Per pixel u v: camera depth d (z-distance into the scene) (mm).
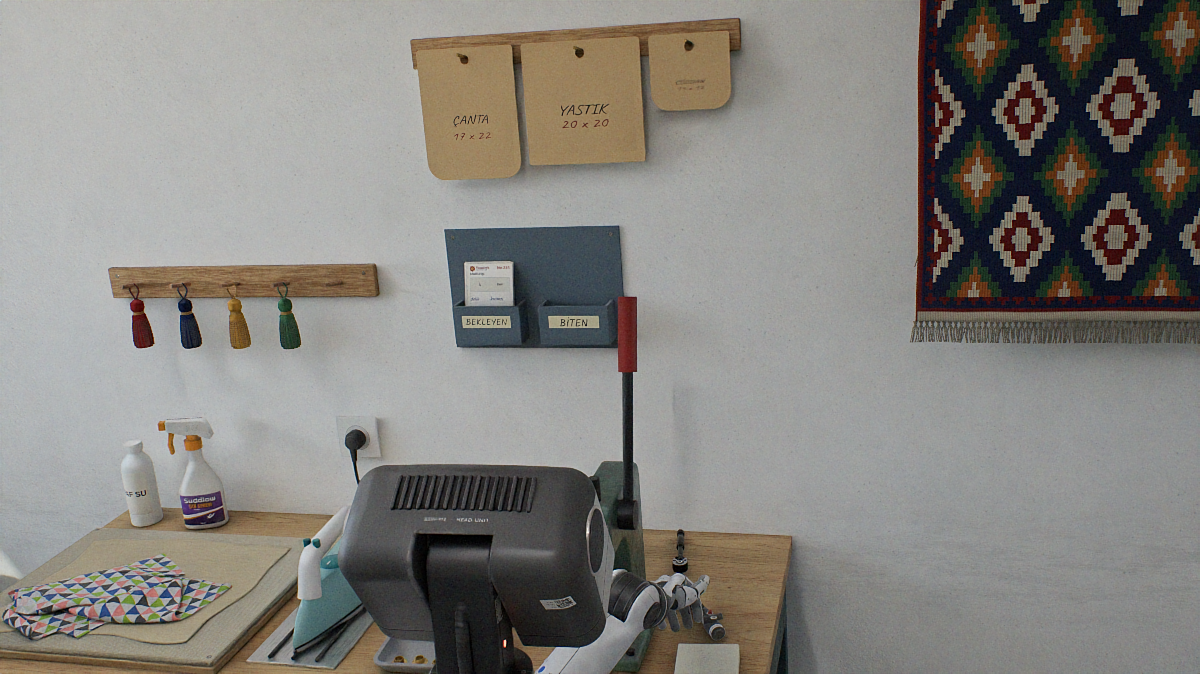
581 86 1897
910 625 2069
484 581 841
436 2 1950
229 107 2098
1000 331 1809
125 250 2239
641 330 2031
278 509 2327
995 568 2000
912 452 1976
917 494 1996
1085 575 1965
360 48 2006
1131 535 1927
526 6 1915
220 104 2101
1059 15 1658
